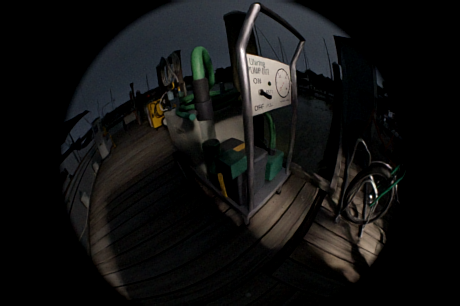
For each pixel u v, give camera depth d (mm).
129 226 631
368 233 258
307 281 274
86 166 1021
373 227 252
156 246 548
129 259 377
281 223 652
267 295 277
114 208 751
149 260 440
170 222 717
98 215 601
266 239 588
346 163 936
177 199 881
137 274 294
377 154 887
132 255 421
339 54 909
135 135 2530
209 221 726
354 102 1041
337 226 494
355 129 1291
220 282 387
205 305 230
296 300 177
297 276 334
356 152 1050
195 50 211
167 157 1378
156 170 1213
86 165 1028
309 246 474
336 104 2439
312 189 803
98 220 545
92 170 1314
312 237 514
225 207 804
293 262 424
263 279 380
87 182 932
